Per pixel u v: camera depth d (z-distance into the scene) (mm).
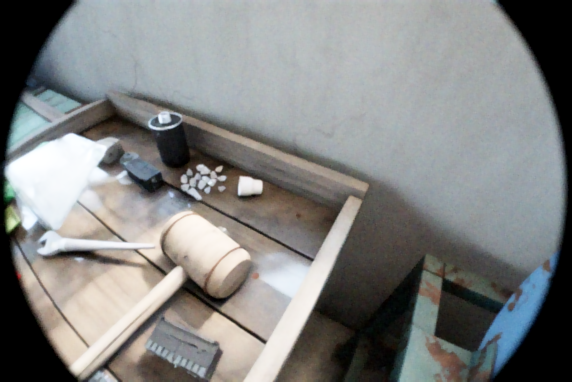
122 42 704
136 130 767
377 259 701
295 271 445
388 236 627
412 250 613
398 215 573
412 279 473
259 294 411
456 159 430
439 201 497
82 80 992
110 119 816
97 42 771
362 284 812
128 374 305
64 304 362
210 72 606
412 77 392
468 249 524
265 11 447
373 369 942
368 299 848
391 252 656
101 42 759
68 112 875
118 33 689
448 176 456
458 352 324
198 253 366
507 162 383
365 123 484
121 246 421
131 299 386
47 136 647
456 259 557
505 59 305
